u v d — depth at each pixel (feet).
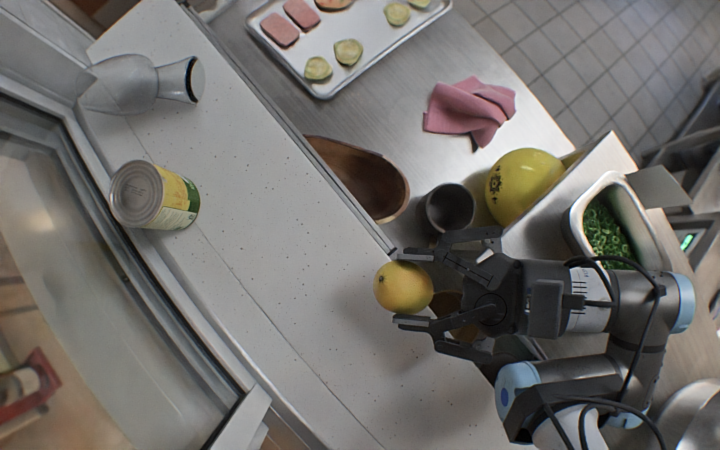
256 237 1.461
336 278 1.458
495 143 2.064
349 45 2.034
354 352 1.452
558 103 4.918
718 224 2.129
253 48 2.076
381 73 2.072
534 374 0.908
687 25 4.969
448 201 2.030
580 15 4.955
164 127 1.471
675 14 4.972
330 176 1.539
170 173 1.249
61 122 1.335
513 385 0.912
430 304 2.018
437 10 2.079
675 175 3.906
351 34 2.074
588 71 4.931
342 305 1.456
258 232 1.462
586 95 4.922
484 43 2.078
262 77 2.072
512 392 0.913
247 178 1.466
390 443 1.443
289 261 1.460
